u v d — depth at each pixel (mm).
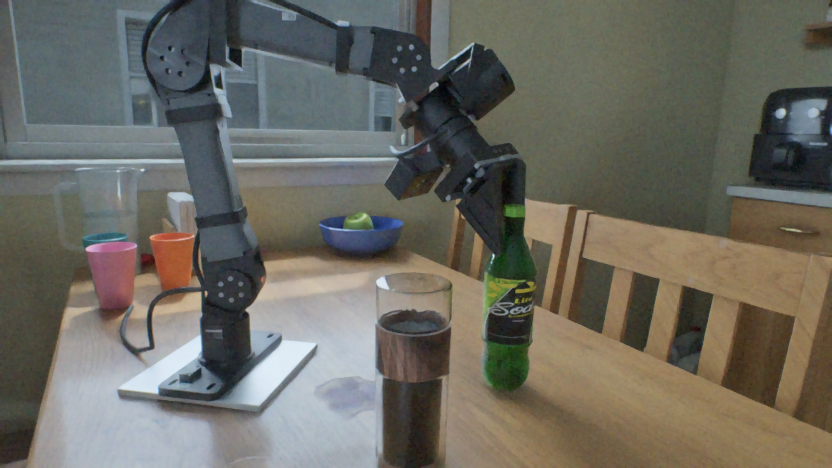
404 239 1582
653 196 2122
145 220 1226
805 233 1535
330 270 1182
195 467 494
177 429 554
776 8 2021
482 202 614
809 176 1596
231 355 660
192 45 569
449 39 1532
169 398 608
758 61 2092
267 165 1315
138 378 645
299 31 594
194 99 592
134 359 715
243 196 1326
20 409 1173
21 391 1167
